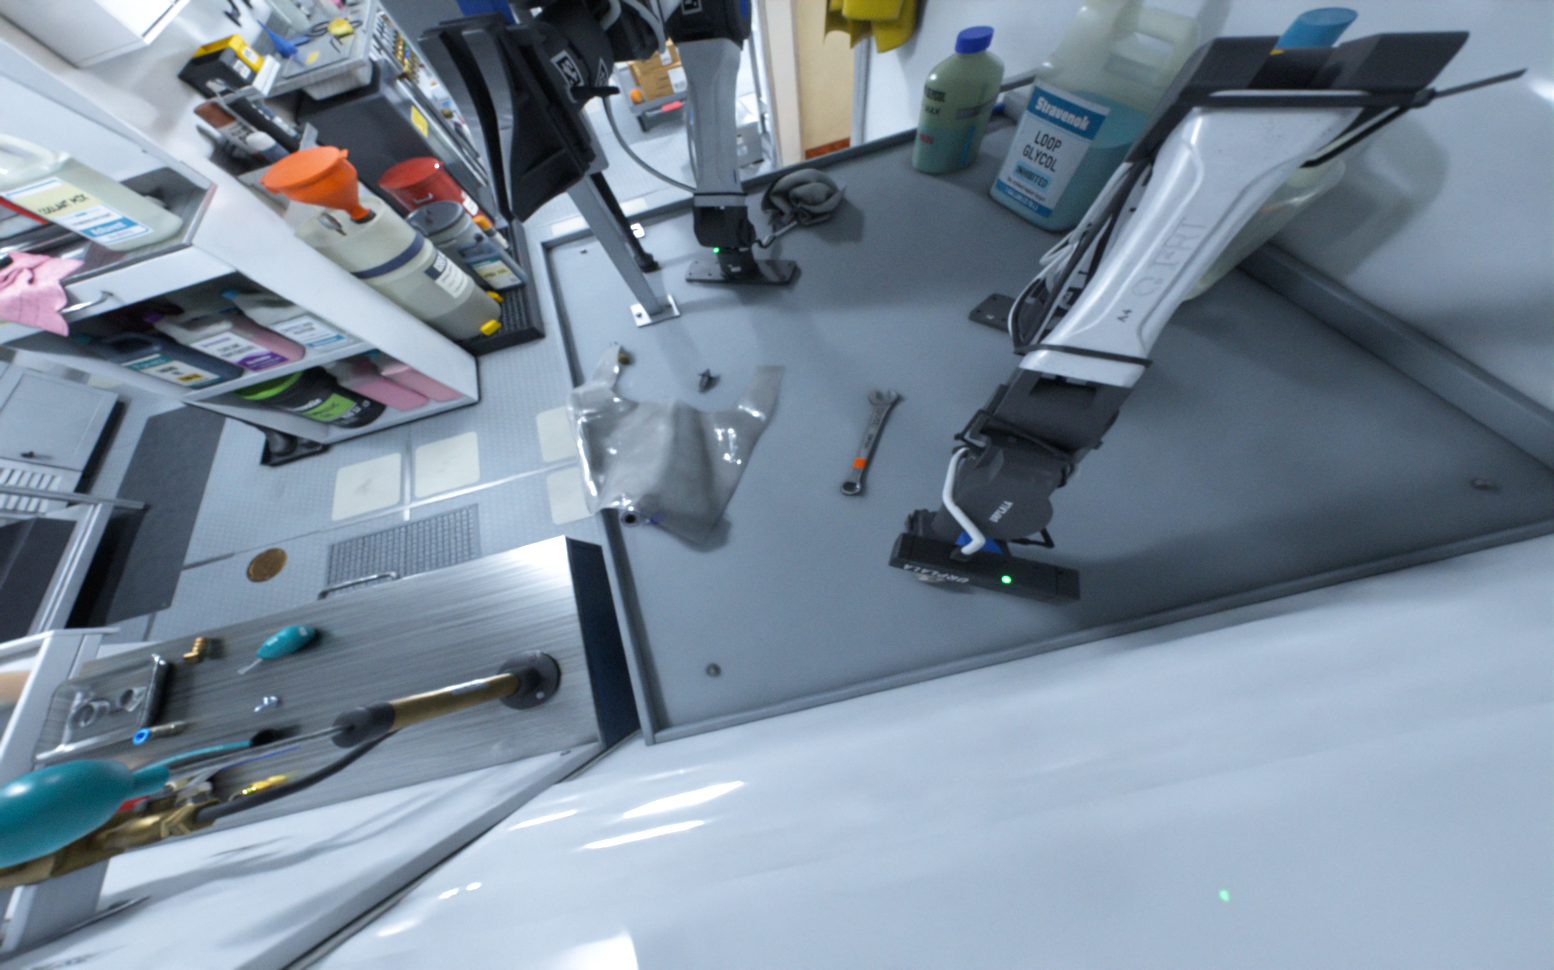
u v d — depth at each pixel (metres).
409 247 1.575
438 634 0.540
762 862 0.183
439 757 0.475
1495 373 0.455
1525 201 0.398
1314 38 0.382
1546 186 0.386
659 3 0.370
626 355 0.726
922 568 0.315
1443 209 0.441
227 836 0.439
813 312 0.700
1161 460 0.505
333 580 1.614
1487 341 0.451
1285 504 0.463
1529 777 0.131
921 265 0.707
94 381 2.510
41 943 0.258
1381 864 0.115
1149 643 0.369
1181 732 0.195
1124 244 0.248
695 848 0.203
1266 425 0.503
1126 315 0.255
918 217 0.760
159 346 1.321
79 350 1.297
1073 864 0.141
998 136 0.824
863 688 0.434
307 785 0.317
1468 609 0.206
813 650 0.475
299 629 0.553
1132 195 0.269
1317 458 0.478
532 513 1.607
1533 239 0.402
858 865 0.168
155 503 1.962
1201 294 0.596
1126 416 0.535
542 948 0.165
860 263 0.732
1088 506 0.495
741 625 0.499
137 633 1.658
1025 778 0.193
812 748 0.227
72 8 1.071
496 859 0.222
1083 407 0.284
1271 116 0.203
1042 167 0.635
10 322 1.098
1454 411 0.477
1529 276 0.413
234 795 0.473
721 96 0.523
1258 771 0.165
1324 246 0.532
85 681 0.579
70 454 2.052
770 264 0.753
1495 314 0.440
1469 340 0.462
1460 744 0.153
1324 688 0.196
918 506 0.528
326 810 0.446
